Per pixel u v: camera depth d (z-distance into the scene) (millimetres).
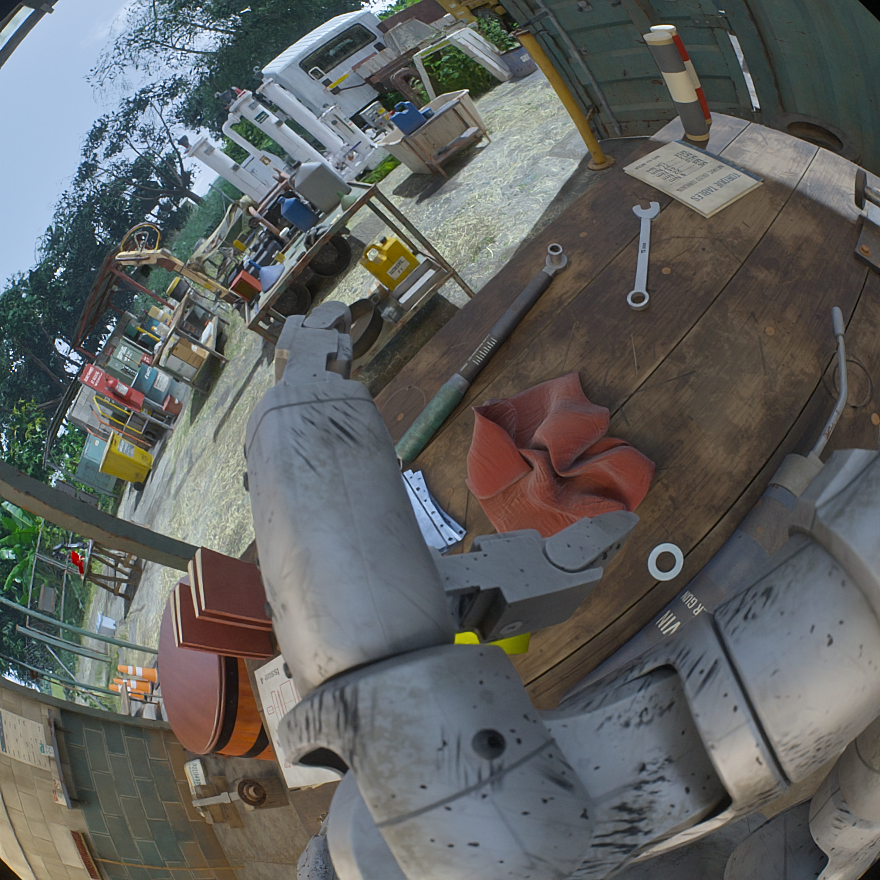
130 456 4877
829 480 51
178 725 685
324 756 77
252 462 92
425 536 477
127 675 3478
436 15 4019
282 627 73
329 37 3952
